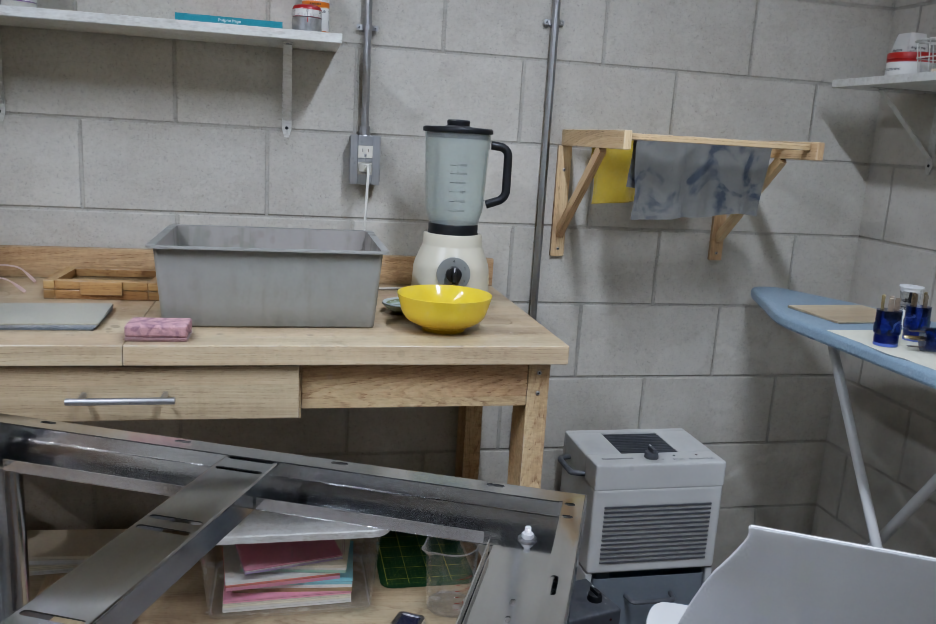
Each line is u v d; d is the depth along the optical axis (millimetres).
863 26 2175
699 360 2289
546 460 2256
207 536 934
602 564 1992
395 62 1941
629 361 2244
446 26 1948
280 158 1933
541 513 1085
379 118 1961
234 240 1761
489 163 2041
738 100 2145
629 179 1866
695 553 2039
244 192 1932
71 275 1762
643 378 2264
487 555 966
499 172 2052
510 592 893
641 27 2048
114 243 1896
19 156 1814
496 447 2215
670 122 2119
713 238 2203
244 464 1101
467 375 1519
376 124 1963
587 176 1890
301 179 1953
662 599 2013
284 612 1743
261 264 1482
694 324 2261
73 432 1173
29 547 1864
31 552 1843
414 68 1953
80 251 1863
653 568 2027
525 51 2000
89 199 1864
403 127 1978
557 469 2269
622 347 2230
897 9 2172
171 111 1860
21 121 1800
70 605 762
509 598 881
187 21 1627
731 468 2390
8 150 1807
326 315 1535
